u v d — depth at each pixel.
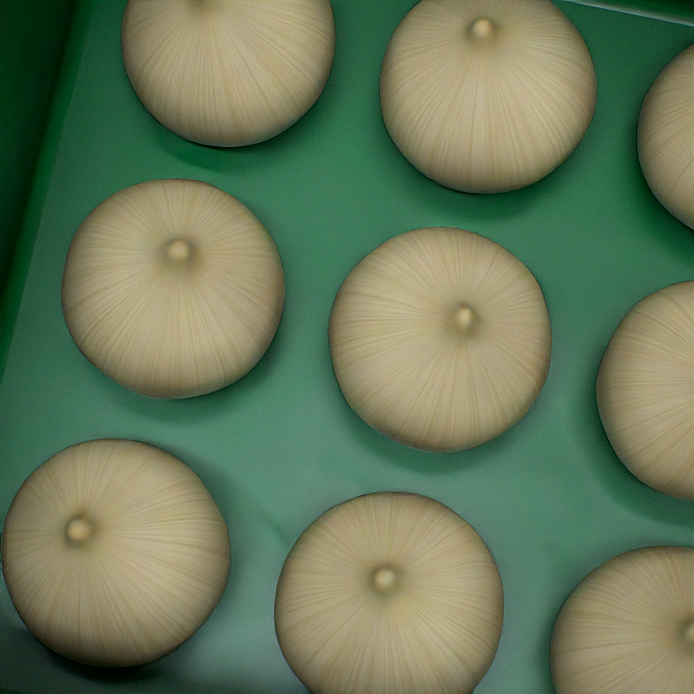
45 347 0.618
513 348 0.562
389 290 0.563
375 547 0.542
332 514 0.564
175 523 0.551
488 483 0.608
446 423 0.565
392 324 0.560
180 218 0.565
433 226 0.627
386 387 0.563
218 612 0.599
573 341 0.618
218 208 0.575
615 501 0.607
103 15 0.643
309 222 0.627
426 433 0.569
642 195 0.629
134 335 0.564
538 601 0.600
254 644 0.597
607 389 0.576
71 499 0.545
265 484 0.608
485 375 0.558
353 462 0.609
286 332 0.619
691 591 0.542
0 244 0.599
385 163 0.631
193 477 0.571
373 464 0.609
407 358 0.558
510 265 0.574
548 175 0.631
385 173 0.631
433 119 0.583
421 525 0.552
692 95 0.581
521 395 0.570
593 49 0.641
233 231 0.571
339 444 0.611
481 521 0.605
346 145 0.633
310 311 0.620
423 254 0.567
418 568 0.539
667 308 0.569
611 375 0.574
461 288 0.557
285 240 0.626
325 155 0.632
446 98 0.578
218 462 0.609
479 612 0.549
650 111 0.597
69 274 0.578
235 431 0.612
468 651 0.547
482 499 0.607
